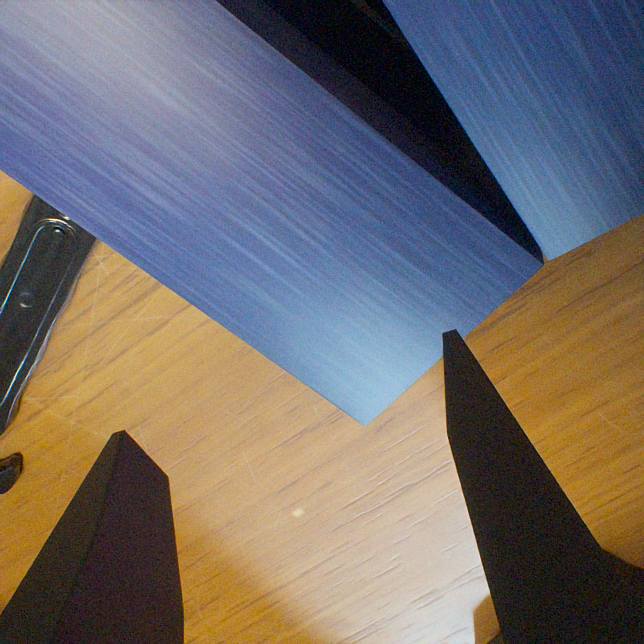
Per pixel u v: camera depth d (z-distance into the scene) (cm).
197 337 30.8
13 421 32.6
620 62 14.0
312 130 14.6
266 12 14.8
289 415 31.9
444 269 15.5
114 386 31.8
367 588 35.0
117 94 14.6
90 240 28.9
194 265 15.7
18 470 33.1
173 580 13.8
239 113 14.6
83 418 32.4
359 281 15.7
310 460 32.7
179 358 31.2
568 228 15.2
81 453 33.0
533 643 9.3
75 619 12.0
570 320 29.9
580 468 32.3
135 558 13.2
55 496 33.9
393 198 15.1
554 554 9.9
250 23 14.1
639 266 29.0
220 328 30.7
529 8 13.8
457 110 14.4
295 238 15.4
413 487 33.0
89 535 12.6
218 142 14.8
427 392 31.3
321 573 34.8
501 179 14.9
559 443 31.9
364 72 18.4
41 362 31.5
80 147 14.9
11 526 34.6
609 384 30.8
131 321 30.7
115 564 12.8
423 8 13.8
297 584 35.1
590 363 30.5
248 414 32.0
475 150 16.7
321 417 31.9
